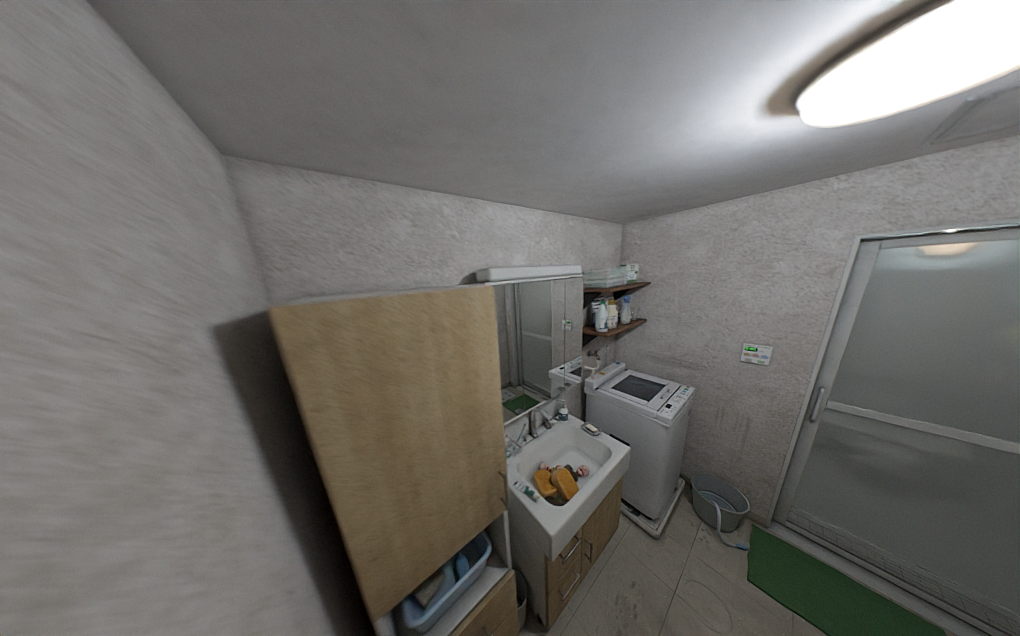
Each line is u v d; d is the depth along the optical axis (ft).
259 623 0.946
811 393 4.155
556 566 3.340
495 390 2.122
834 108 1.450
